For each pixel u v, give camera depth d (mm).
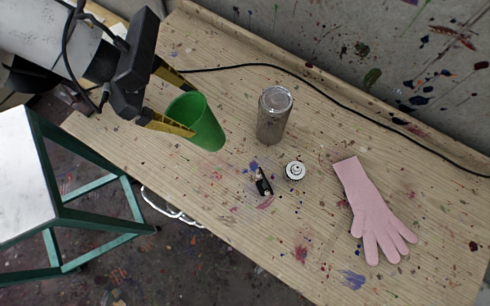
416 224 599
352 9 538
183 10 793
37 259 1376
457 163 647
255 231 590
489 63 476
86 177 1520
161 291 1335
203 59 737
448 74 536
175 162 640
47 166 704
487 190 626
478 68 494
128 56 311
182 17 784
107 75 343
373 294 552
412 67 569
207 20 767
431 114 644
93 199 1480
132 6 1036
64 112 1652
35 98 1649
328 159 646
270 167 638
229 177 629
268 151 651
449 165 645
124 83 308
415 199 617
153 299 1323
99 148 649
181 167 636
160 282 1348
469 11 429
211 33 767
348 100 700
